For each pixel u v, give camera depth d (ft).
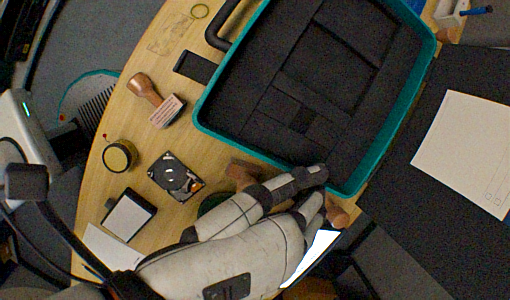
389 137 1.053
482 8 0.688
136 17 3.294
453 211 0.632
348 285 5.057
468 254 0.498
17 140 1.146
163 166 1.278
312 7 0.877
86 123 3.089
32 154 1.213
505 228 0.405
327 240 1.539
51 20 2.875
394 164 0.998
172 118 1.113
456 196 0.643
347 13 0.951
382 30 0.997
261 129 1.065
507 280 0.317
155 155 1.271
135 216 1.298
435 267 0.595
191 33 1.057
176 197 1.354
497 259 0.386
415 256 0.700
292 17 0.890
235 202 0.583
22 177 0.225
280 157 1.126
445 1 1.025
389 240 4.800
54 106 3.593
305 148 1.125
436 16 1.076
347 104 1.134
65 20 2.969
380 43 1.025
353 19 0.965
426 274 3.305
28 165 0.251
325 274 5.230
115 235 1.343
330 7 0.934
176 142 1.261
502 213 0.435
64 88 3.512
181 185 1.334
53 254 4.955
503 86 0.518
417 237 0.734
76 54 3.317
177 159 1.275
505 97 0.508
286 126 1.077
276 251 0.526
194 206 1.418
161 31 1.028
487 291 0.362
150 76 1.111
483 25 1.158
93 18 3.112
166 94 1.160
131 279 0.384
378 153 1.087
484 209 0.510
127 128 1.192
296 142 1.108
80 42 3.243
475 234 0.507
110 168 1.133
